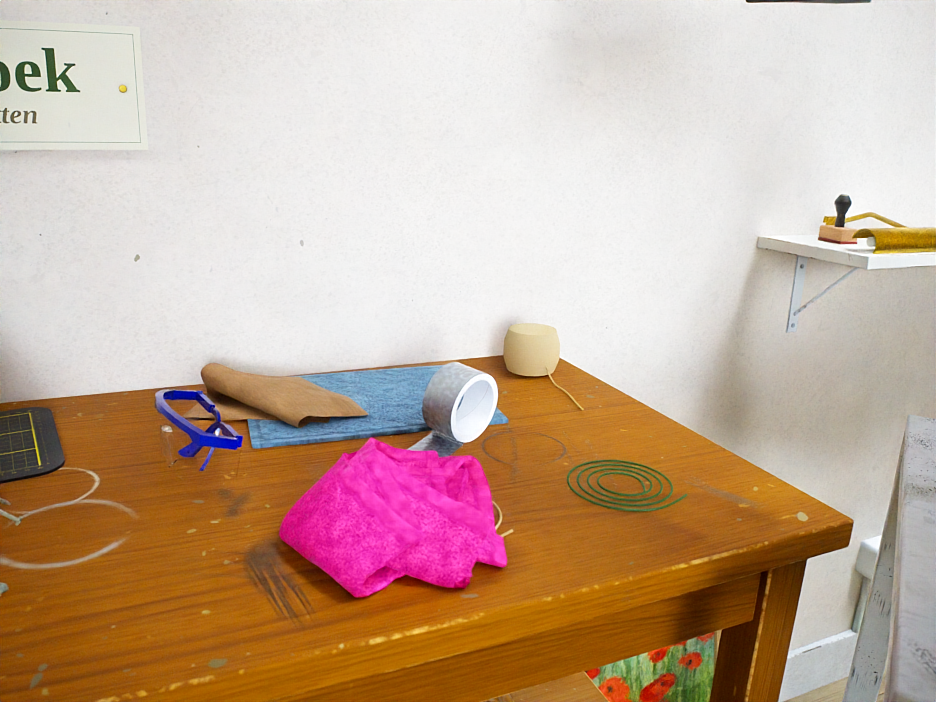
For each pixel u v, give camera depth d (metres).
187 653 0.393
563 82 0.907
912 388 1.353
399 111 0.837
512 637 0.450
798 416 1.244
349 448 0.665
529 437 0.702
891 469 1.395
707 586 0.509
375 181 0.848
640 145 0.975
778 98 1.045
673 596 0.499
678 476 0.626
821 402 1.258
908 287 1.270
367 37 0.801
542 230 0.952
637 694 1.191
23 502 0.547
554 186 0.941
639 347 1.066
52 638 0.399
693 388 1.130
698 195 1.035
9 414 0.709
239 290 0.821
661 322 1.070
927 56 1.141
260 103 0.776
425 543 0.461
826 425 1.281
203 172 0.773
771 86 1.034
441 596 0.452
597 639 0.520
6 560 0.470
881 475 1.387
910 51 1.124
